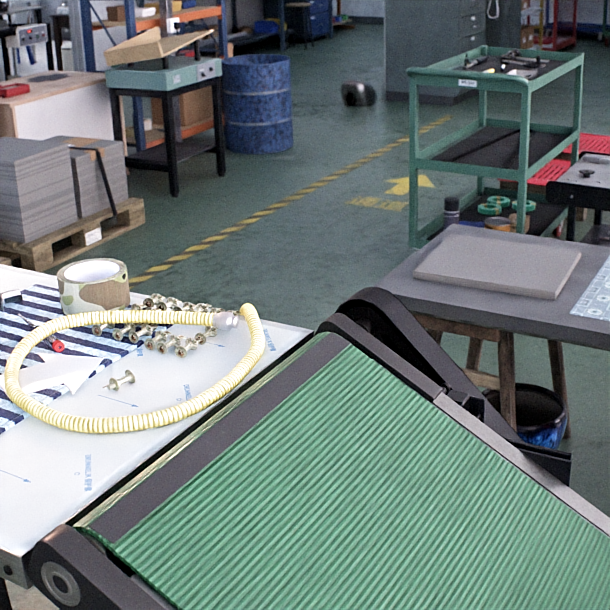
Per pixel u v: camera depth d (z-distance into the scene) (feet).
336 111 23.651
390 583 3.008
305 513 3.095
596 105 23.941
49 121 16.456
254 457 3.196
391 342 4.340
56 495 3.011
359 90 23.855
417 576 3.077
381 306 4.139
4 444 3.313
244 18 35.455
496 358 10.746
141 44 16.122
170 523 2.839
